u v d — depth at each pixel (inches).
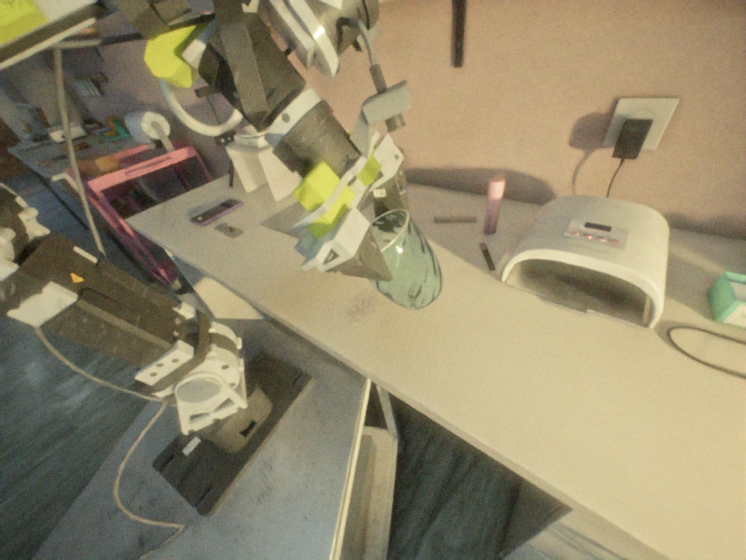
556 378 15.44
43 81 94.59
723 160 19.83
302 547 13.02
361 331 19.40
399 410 45.06
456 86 26.90
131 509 14.93
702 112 19.13
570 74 21.82
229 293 52.08
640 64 19.49
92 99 88.36
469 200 30.89
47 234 9.75
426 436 41.81
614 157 21.61
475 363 16.66
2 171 176.85
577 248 17.10
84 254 10.58
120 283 11.19
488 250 24.20
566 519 15.17
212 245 30.32
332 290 22.81
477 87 25.94
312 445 16.19
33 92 93.72
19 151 83.35
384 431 34.76
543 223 20.32
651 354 15.80
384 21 27.25
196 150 62.00
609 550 14.38
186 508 14.67
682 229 23.32
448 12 23.98
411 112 30.95
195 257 28.95
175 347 11.56
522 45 22.46
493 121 26.80
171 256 42.71
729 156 19.57
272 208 35.24
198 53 7.62
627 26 18.86
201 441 16.71
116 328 10.05
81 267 10.12
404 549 33.18
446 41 25.27
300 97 8.60
